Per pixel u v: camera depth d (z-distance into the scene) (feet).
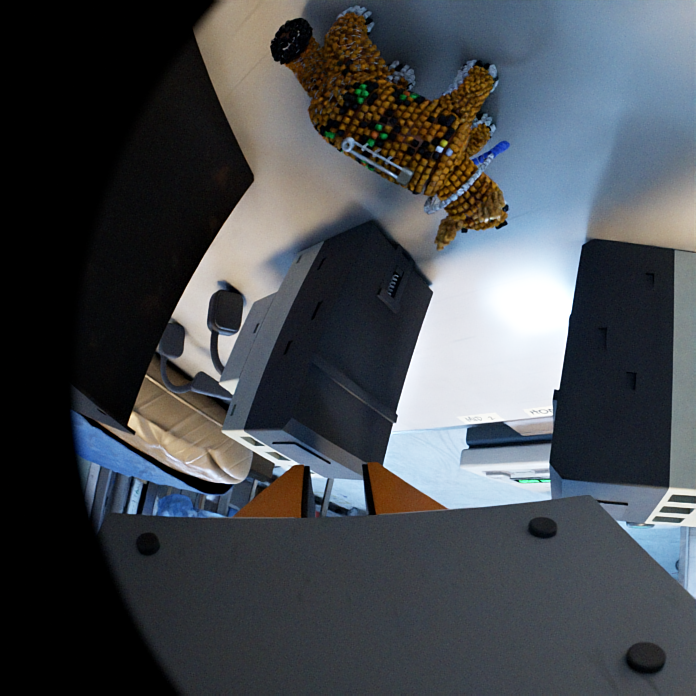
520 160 0.486
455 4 0.322
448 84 0.399
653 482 0.446
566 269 0.637
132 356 0.307
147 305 0.325
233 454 1.169
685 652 0.233
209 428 1.068
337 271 0.523
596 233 0.578
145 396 0.861
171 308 0.365
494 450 1.258
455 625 0.226
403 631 0.211
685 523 0.560
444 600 0.243
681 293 0.557
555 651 0.223
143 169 0.275
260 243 0.588
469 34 0.352
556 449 0.451
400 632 0.210
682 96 0.409
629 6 0.330
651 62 0.379
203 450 1.039
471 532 0.313
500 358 0.842
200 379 0.853
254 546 0.231
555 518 0.350
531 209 0.548
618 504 0.493
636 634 0.244
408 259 0.621
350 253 0.533
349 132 0.304
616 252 0.577
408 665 0.190
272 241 0.586
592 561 0.306
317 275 0.540
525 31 0.353
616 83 0.401
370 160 0.315
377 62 0.318
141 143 0.259
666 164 0.483
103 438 0.995
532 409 1.007
